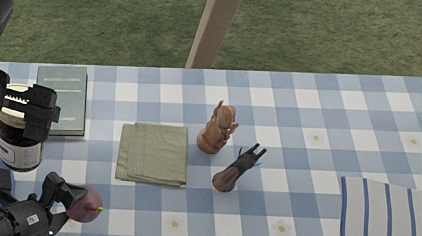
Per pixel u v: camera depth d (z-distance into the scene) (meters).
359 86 0.693
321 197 0.600
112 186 0.607
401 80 0.699
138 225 0.579
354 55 1.735
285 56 1.732
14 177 0.613
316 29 1.804
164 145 0.629
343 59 1.725
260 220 0.583
